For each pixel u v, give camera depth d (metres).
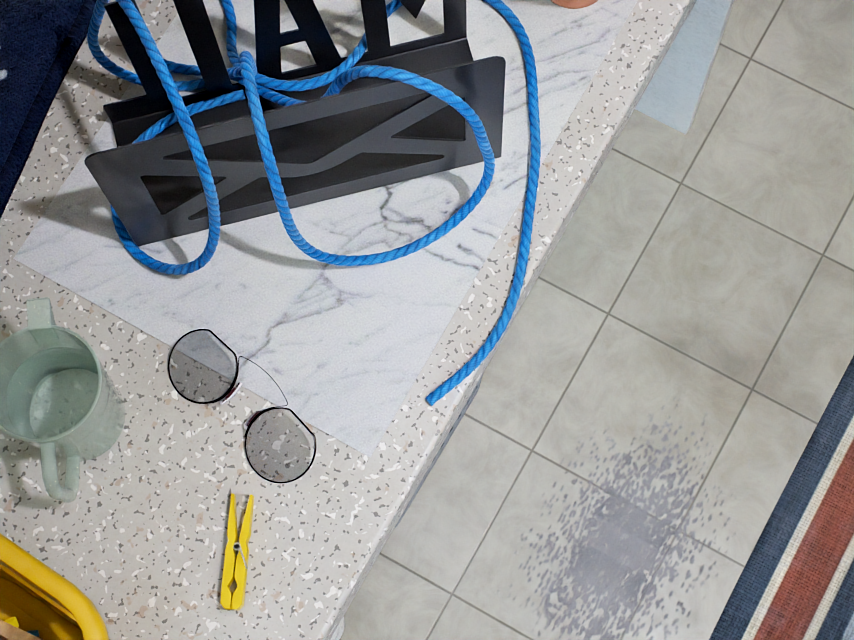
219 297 1.034
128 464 1.005
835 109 2.030
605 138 1.061
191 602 0.980
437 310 1.027
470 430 1.922
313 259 1.039
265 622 0.975
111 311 1.033
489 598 1.865
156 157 0.913
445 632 1.855
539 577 1.870
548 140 1.059
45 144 1.069
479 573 1.873
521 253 1.032
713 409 1.922
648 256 1.980
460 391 1.014
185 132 0.886
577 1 1.068
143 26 0.896
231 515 0.985
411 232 1.043
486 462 1.911
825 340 1.943
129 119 1.067
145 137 1.056
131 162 0.911
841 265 1.970
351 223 1.046
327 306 1.030
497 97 0.955
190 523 0.994
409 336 1.023
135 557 0.989
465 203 1.027
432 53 1.075
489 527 1.888
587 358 1.944
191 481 1.001
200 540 0.991
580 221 1.995
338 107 0.911
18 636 0.935
